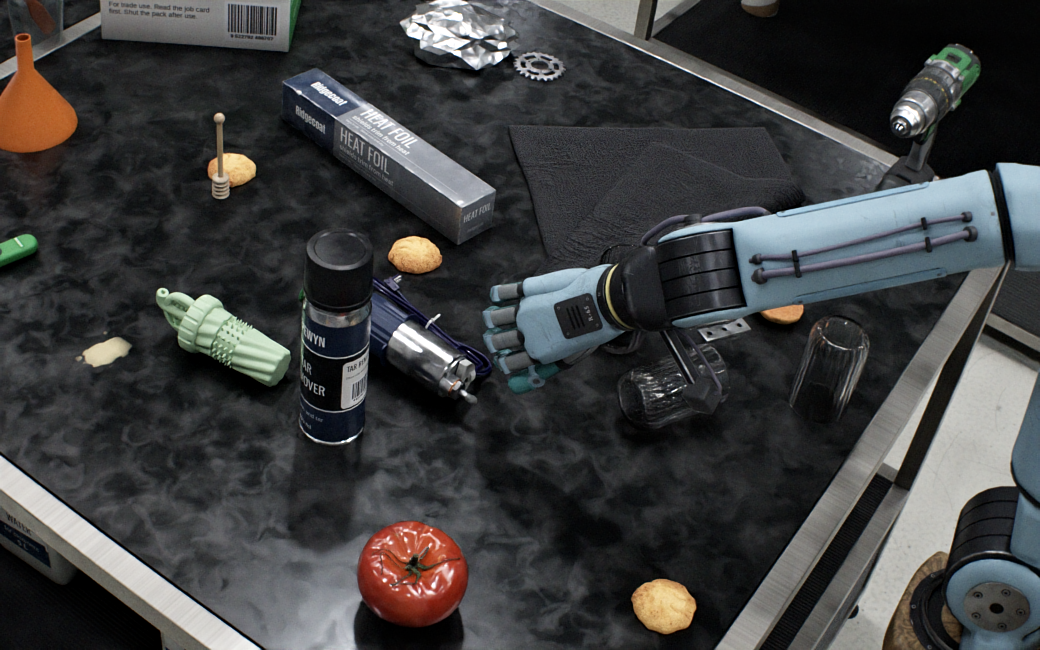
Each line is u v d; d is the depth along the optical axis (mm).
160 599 1196
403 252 1558
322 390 1305
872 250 1096
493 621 1221
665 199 1697
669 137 1807
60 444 1312
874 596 2348
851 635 2281
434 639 1200
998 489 1377
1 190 1587
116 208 1584
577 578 1267
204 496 1288
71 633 1740
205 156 1675
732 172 1767
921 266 1097
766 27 3125
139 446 1323
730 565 1297
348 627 1199
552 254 1591
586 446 1391
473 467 1354
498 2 2032
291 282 1522
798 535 1333
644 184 1714
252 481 1308
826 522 1349
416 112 1792
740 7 3179
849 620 2304
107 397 1365
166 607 1190
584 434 1403
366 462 1343
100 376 1385
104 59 1814
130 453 1315
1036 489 1247
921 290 1641
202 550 1241
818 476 1394
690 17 3110
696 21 3100
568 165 1736
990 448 2652
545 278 1273
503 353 1348
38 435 1317
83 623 1755
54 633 1737
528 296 1281
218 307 1409
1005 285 2781
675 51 2986
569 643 1213
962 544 1351
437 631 1207
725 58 2994
